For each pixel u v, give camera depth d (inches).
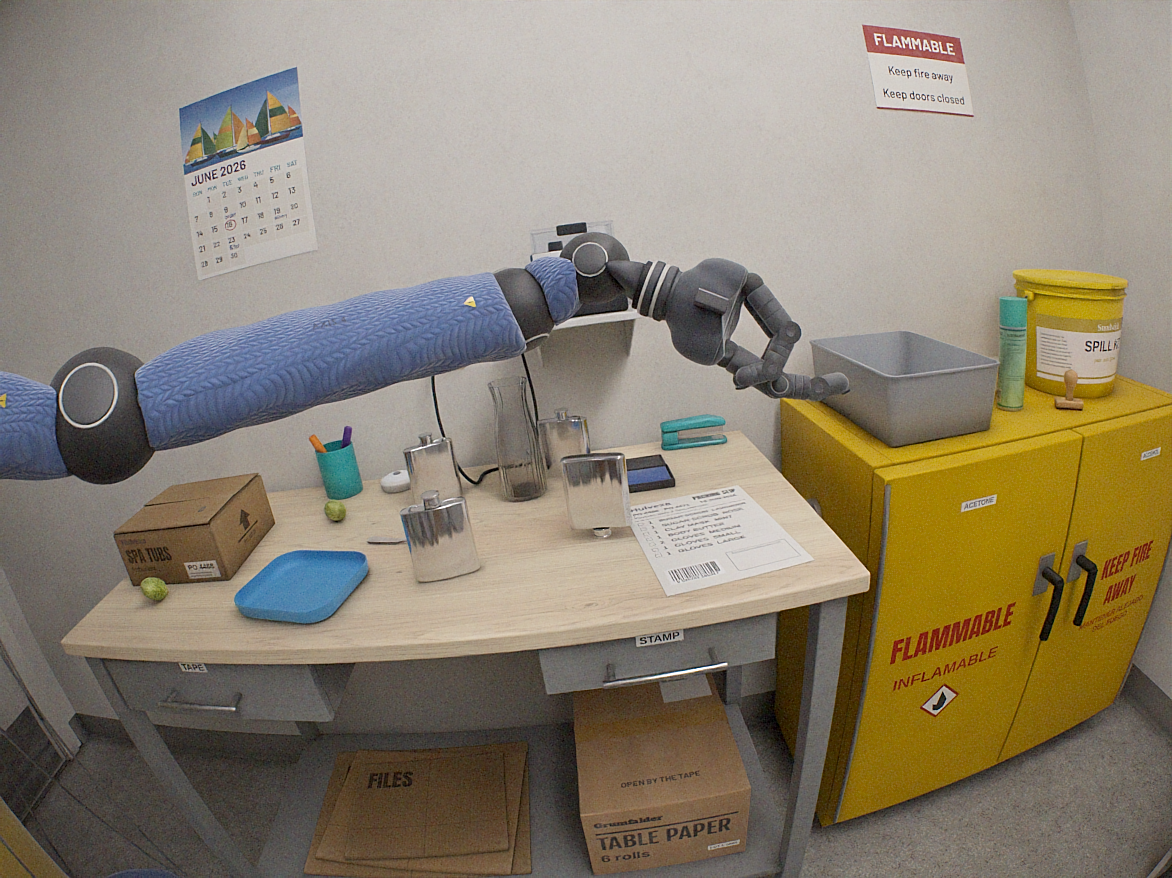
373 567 34.90
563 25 40.59
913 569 33.83
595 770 40.20
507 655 56.40
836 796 40.70
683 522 35.62
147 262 44.01
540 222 45.22
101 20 36.27
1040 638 34.46
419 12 39.63
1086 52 39.27
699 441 47.42
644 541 34.11
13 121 37.92
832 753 41.93
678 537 33.97
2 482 49.20
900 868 37.87
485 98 42.15
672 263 46.50
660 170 44.34
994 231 46.12
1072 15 38.77
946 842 38.67
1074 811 35.33
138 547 33.37
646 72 41.97
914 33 40.61
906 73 41.81
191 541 33.51
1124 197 41.39
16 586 53.26
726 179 44.66
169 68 38.95
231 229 43.79
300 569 35.24
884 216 45.71
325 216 44.16
